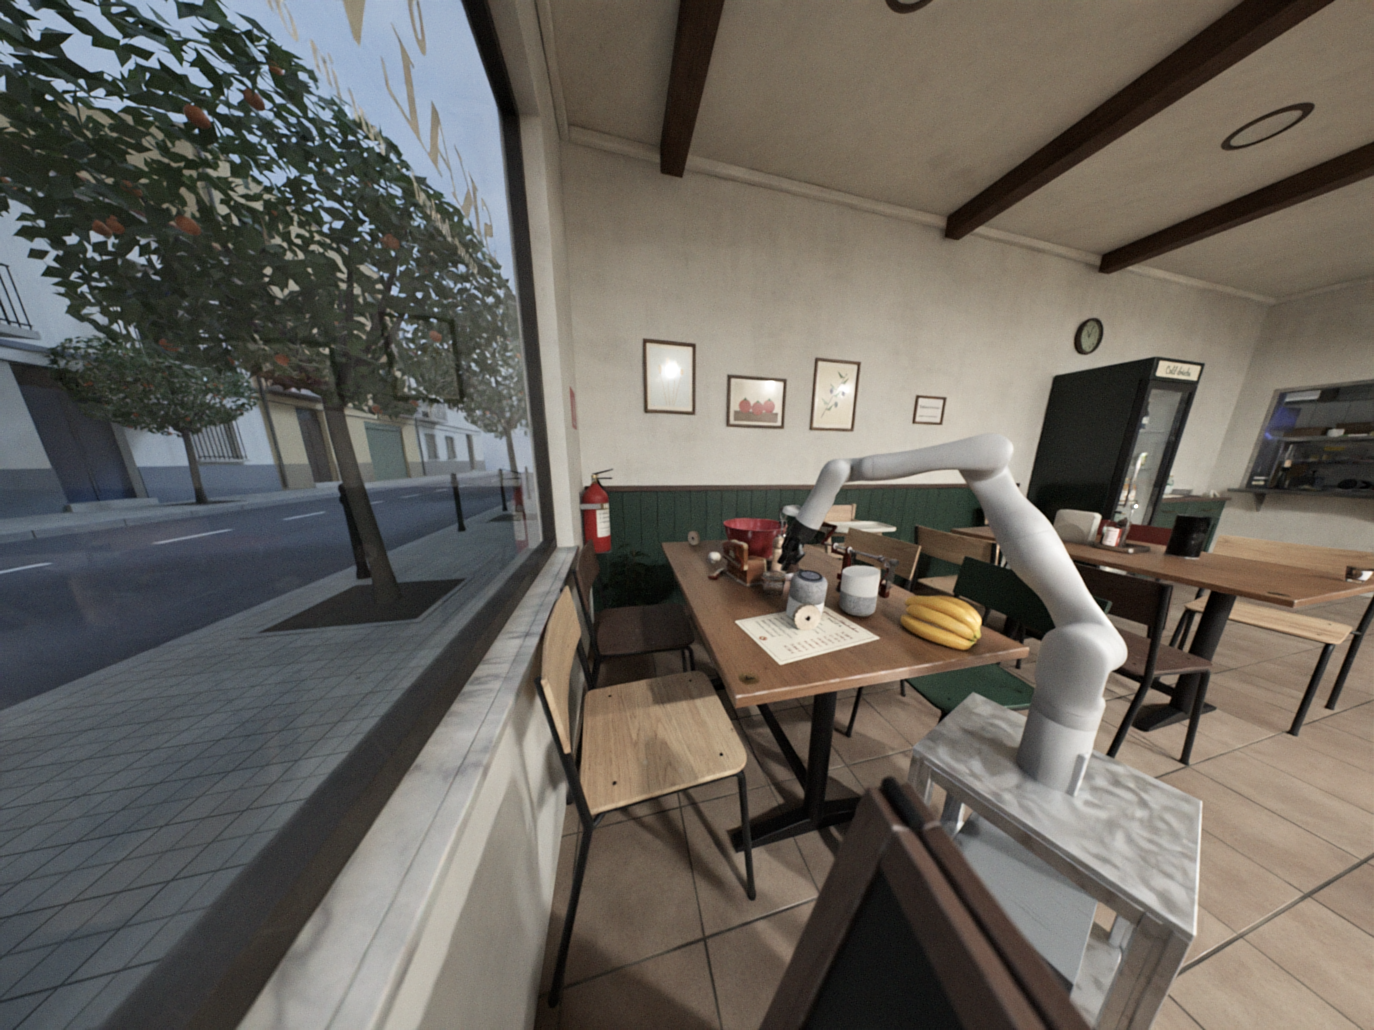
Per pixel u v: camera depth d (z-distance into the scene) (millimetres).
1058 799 638
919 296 2517
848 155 1917
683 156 1791
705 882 953
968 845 830
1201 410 3634
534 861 766
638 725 928
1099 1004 652
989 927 230
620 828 1089
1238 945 842
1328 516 3291
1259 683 1860
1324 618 2670
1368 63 1448
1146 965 501
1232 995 762
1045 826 590
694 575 1266
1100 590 1250
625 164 1893
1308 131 1745
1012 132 1771
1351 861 1025
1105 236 2570
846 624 900
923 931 245
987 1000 201
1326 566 1626
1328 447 3578
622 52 1445
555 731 608
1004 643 818
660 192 1964
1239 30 1267
